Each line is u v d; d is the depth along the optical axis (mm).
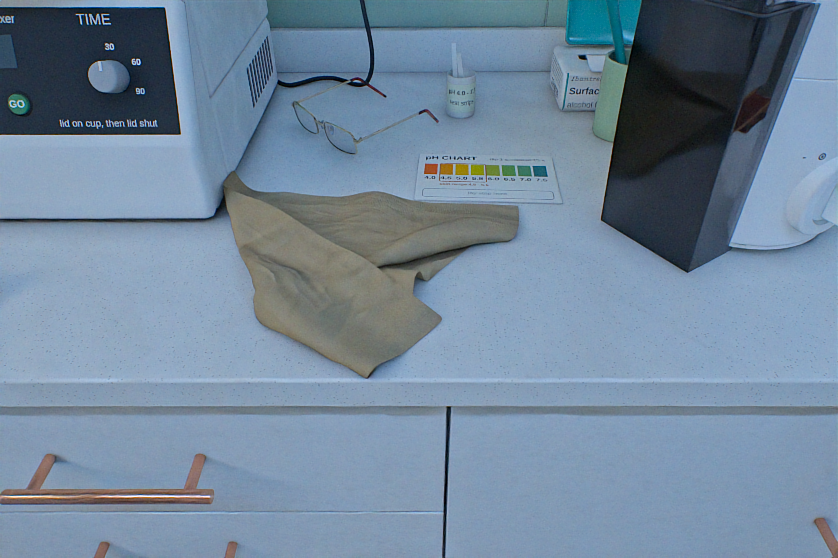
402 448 520
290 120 783
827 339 468
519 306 500
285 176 670
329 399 451
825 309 495
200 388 444
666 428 502
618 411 489
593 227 589
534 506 574
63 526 599
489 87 865
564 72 769
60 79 521
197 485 555
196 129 540
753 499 564
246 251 540
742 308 496
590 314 492
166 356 458
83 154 544
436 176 663
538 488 556
